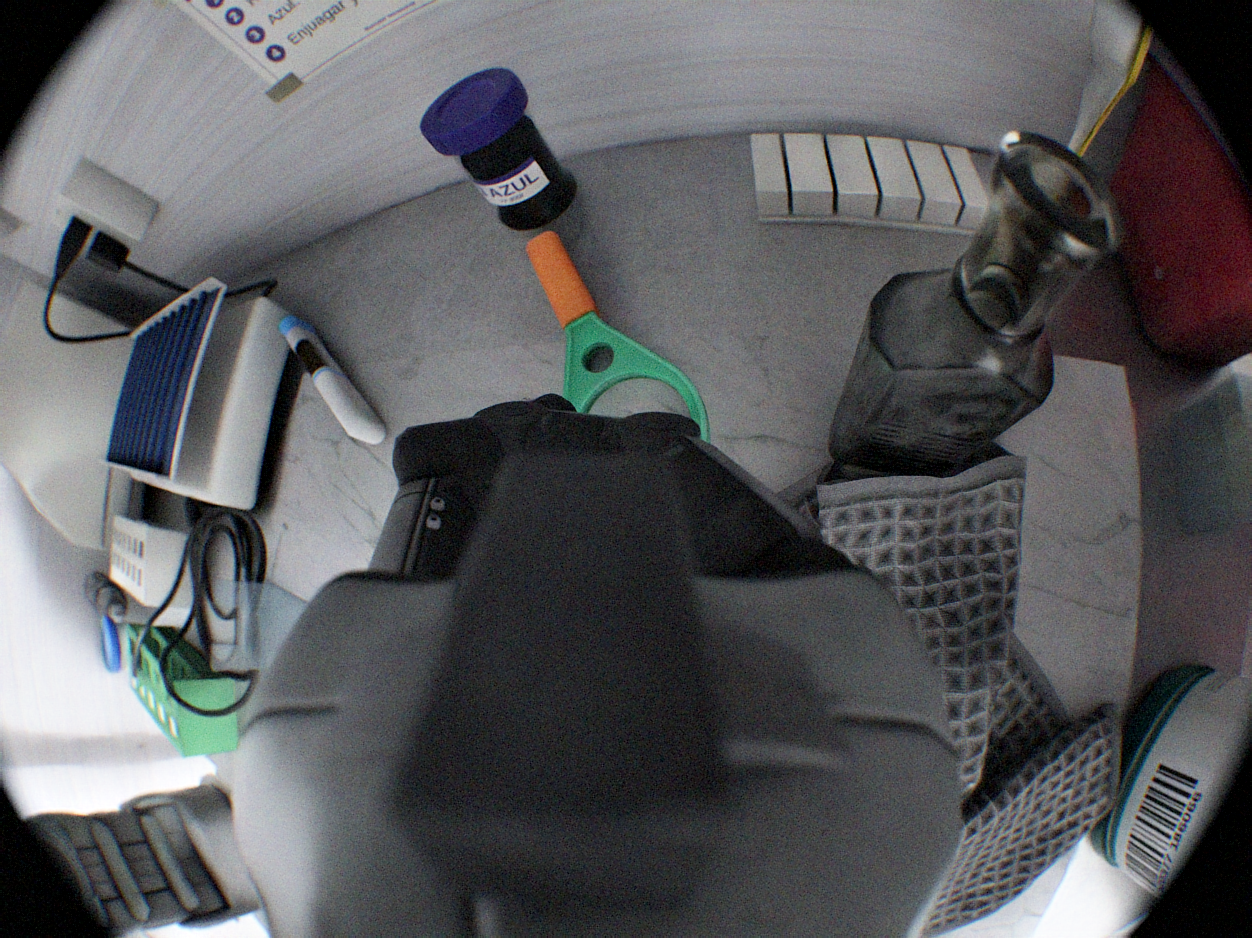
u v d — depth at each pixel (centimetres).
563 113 23.8
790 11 14.6
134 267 25.9
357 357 28.2
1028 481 15.5
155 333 27.7
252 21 12.0
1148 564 12.4
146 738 42.8
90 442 29.4
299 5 12.3
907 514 15.2
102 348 29.8
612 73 20.5
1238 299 5.7
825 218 20.4
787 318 20.4
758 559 6.8
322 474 26.7
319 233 35.1
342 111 21.6
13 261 19.4
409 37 16.9
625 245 23.7
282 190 28.3
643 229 23.6
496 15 16.3
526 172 21.1
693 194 23.2
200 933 32.4
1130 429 13.6
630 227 23.9
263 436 28.5
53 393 23.7
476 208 27.8
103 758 32.3
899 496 15.0
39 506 22.3
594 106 23.2
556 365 23.0
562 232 25.1
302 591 25.6
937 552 15.0
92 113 11.0
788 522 7.1
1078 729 11.1
